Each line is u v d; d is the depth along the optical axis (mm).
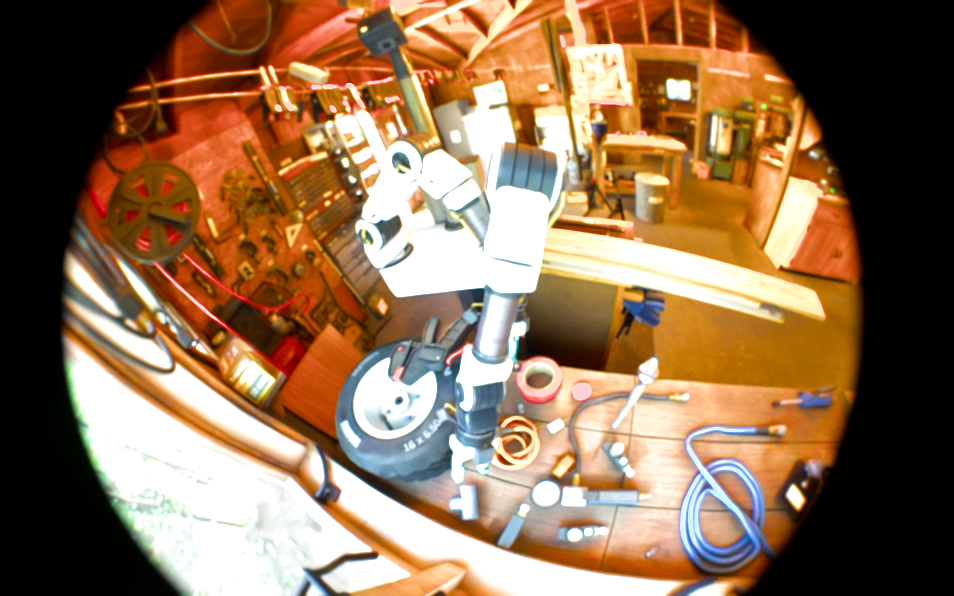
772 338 1010
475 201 449
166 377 269
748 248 1615
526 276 288
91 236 110
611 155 3814
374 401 630
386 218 575
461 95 3991
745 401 373
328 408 1309
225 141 1043
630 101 2810
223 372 472
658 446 423
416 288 681
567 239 932
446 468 510
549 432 549
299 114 826
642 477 392
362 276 2593
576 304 1051
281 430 539
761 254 1495
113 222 279
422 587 202
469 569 318
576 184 3027
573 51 1536
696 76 3409
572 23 1306
